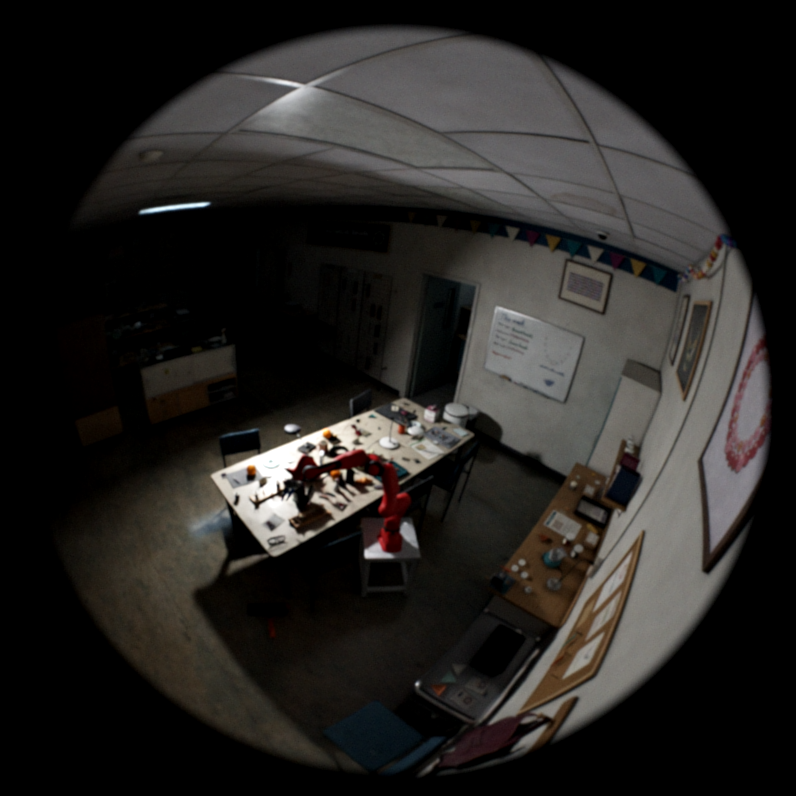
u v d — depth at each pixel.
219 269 9.895
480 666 1.334
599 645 0.696
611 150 0.652
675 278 2.554
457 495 3.833
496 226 3.860
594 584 1.449
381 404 5.546
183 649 1.643
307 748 1.192
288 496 2.258
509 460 4.556
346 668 1.894
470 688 1.248
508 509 3.678
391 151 1.414
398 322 5.443
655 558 0.758
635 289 2.958
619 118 0.432
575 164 0.942
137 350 5.163
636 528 1.257
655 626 0.452
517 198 2.126
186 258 8.984
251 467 2.586
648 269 2.765
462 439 3.506
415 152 1.386
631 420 2.605
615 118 0.443
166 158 1.073
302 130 1.056
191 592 2.155
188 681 1.401
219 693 1.417
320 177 2.322
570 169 1.029
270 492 2.455
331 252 6.043
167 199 2.599
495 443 4.826
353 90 0.648
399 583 2.698
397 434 3.450
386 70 0.511
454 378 6.871
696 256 1.423
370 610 2.413
